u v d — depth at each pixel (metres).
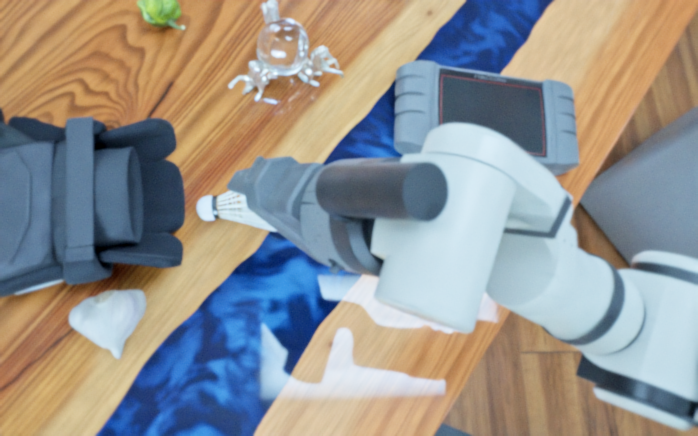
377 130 0.765
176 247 0.630
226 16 0.776
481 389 1.462
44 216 0.587
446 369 0.688
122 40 0.740
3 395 0.601
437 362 0.688
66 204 0.588
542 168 0.411
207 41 0.761
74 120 0.612
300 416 0.645
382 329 0.689
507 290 0.447
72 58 0.722
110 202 0.594
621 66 0.866
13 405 0.600
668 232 1.450
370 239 0.428
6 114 0.687
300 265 0.694
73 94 0.708
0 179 0.598
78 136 0.608
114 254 0.592
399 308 0.395
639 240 1.543
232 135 0.728
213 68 0.751
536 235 0.427
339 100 0.768
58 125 0.694
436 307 0.362
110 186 0.597
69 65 0.718
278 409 0.643
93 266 0.579
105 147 0.657
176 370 0.637
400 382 0.674
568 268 0.433
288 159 0.536
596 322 0.469
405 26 0.821
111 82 0.721
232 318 0.663
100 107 0.709
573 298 0.443
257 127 0.737
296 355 0.663
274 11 0.718
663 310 0.501
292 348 0.665
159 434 0.615
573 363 1.524
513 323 1.528
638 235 1.537
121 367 0.628
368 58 0.795
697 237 1.387
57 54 0.720
